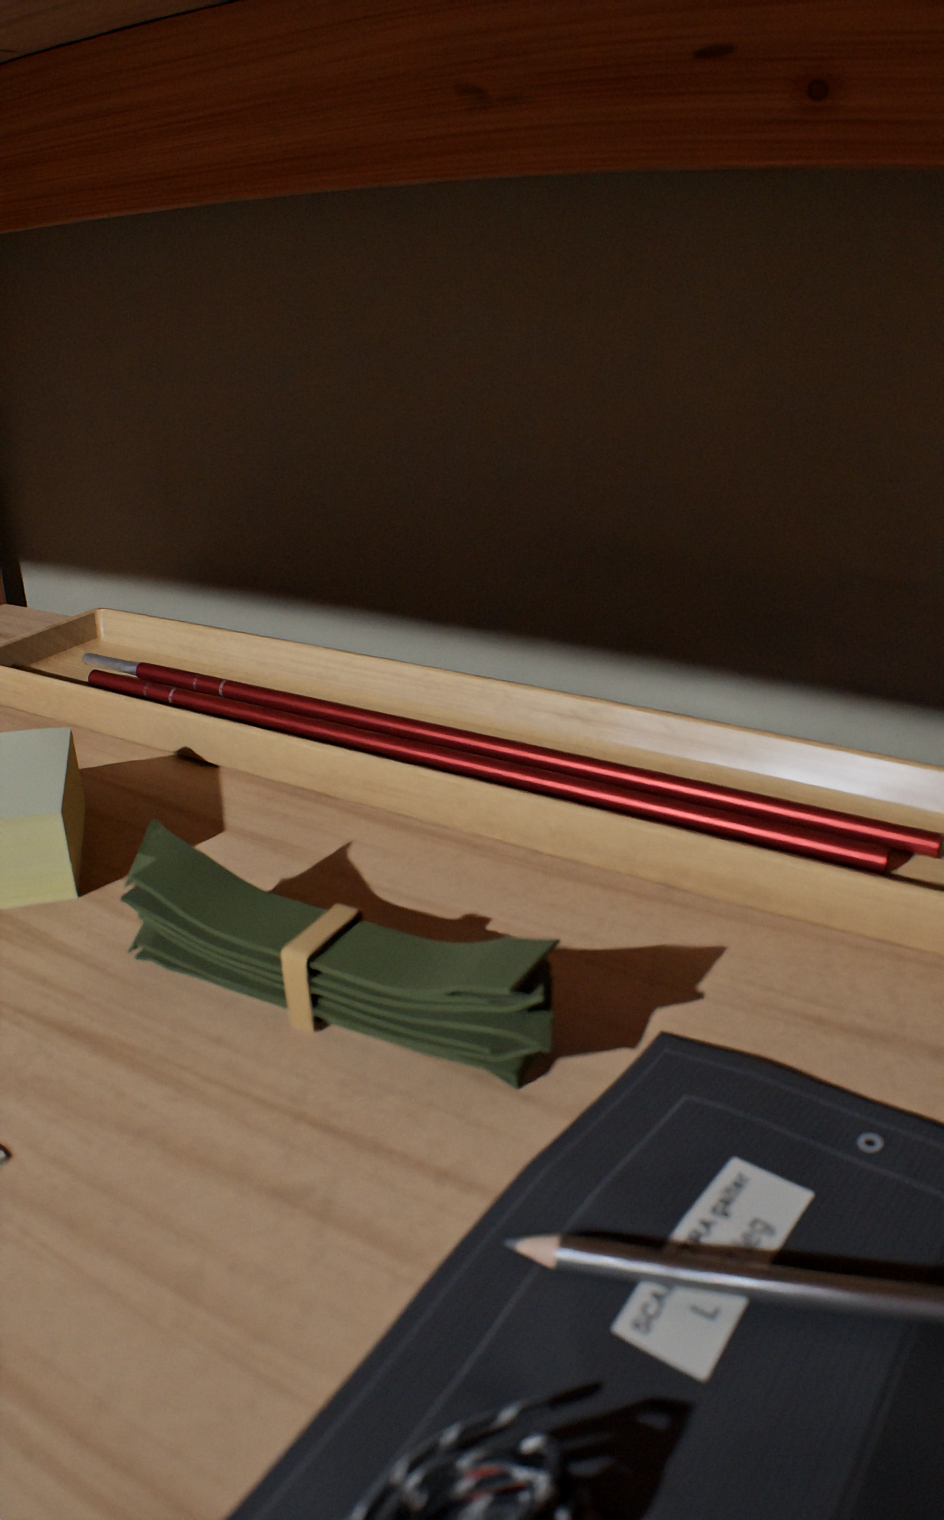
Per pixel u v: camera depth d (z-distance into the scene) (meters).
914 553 0.441
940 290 0.396
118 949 0.357
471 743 0.474
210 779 0.474
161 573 0.676
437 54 0.410
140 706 0.490
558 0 0.378
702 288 0.444
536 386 0.501
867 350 0.419
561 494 0.516
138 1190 0.260
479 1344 0.219
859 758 0.425
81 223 0.604
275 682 0.565
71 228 0.610
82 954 0.354
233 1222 0.251
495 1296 0.230
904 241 0.395
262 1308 0.228
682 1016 0.320
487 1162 0.269
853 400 0.430
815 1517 0.177
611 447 0.493
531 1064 0.298
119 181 0.516
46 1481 0.189
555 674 0.555
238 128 0.470
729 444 0.465
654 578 0.507
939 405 0.413
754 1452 0.192
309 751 0.445
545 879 0.393
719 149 0.372
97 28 0.478
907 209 0.390
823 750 0.431
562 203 0.460
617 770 0.442
